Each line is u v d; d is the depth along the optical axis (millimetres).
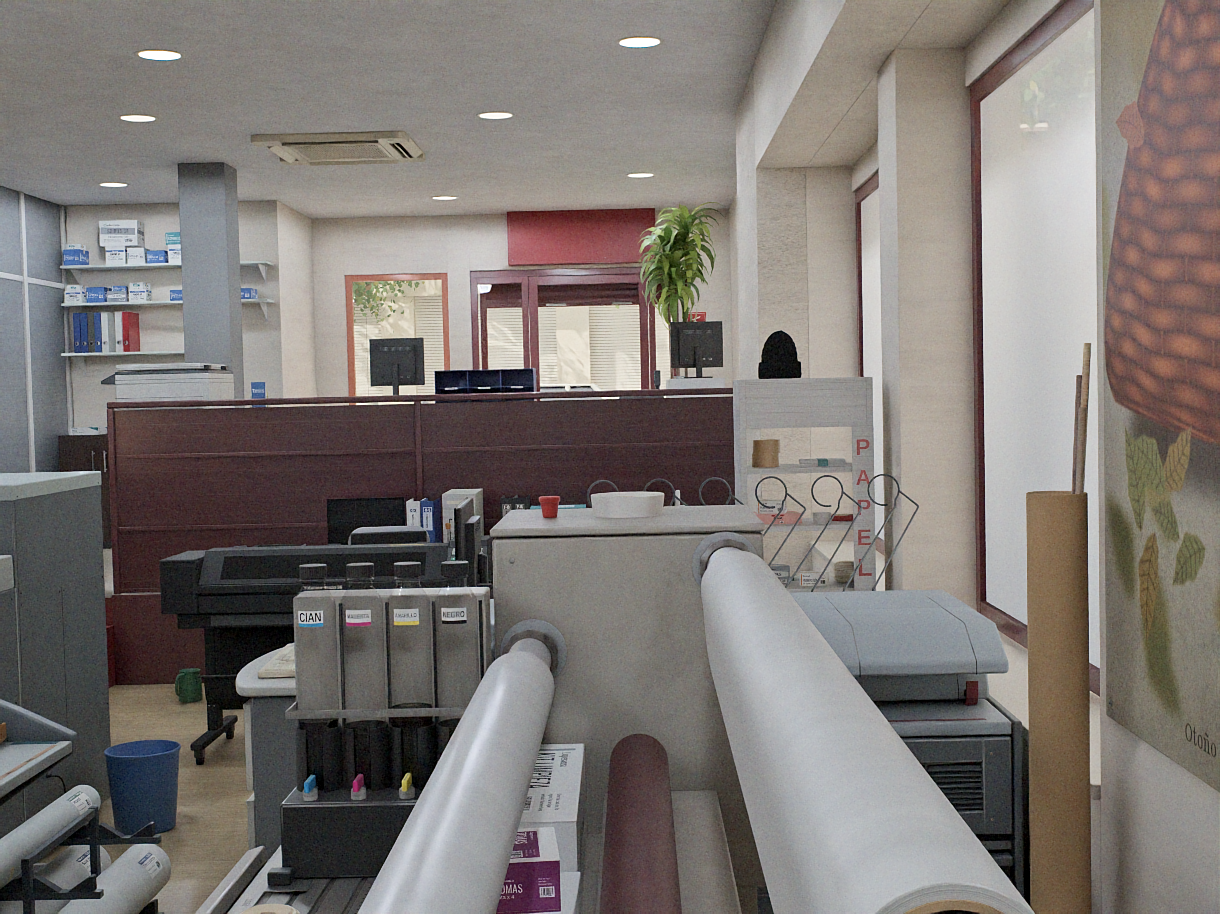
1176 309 2402
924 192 4952
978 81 4811
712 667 1842
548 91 8064
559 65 7432
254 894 2088
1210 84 2241
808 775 895
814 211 7519
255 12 6282
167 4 6124
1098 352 2840
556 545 2321
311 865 2146
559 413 8889
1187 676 2390
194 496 8942
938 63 4932
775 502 5306
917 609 3598
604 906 1558
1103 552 2837
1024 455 4425
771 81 6573
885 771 845
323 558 7011
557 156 10278
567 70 7551
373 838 2143
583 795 2213
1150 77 2497
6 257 11092
